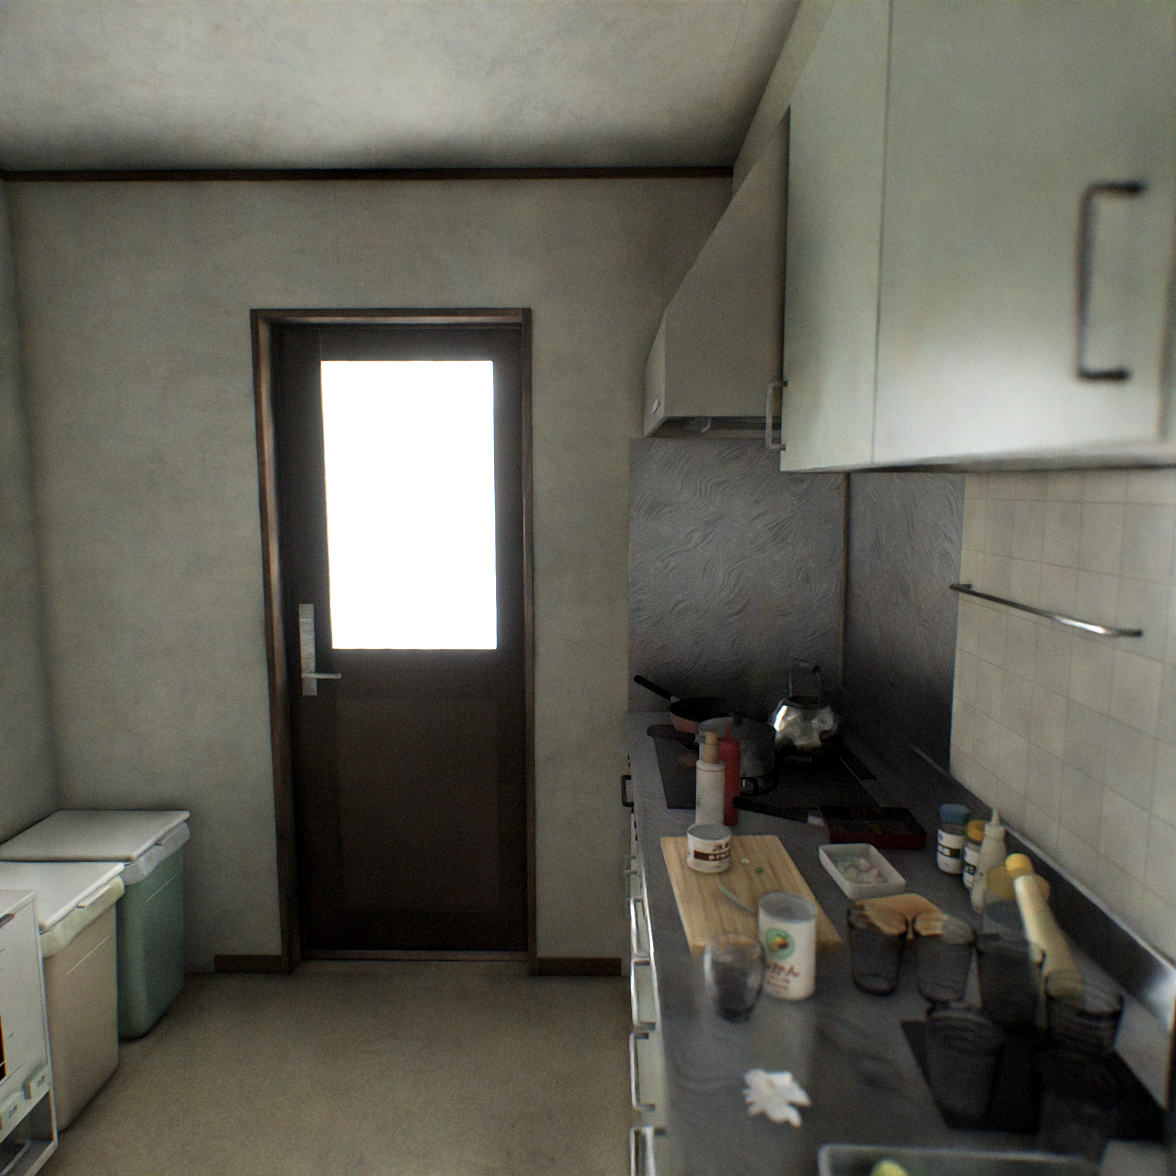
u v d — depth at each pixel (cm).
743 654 240.5
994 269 72.4
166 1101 201.9
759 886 133.1
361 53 165.1
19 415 233.0
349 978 252.4
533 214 226.6
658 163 221.3
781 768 192.2
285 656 250.1
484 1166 182.6
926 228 87.7
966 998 107.2
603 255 227.6
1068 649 124.1
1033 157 65.9
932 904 122.7
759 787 180.1
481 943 264.6
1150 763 105.6
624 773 245.9
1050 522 129.2
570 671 242.3
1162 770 103.3
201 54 165.4
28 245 229.5
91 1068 201.7
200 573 240.3
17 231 229.1
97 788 248.9
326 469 248.0
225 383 233.4
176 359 232.8
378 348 242.0
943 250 83.3
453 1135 191.3
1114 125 55.5
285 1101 201.9
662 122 196.4
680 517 235.9
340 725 257.3
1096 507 117.2
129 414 234.9
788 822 163.3
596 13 151.1
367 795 260.0
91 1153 186.2
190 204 227.5
